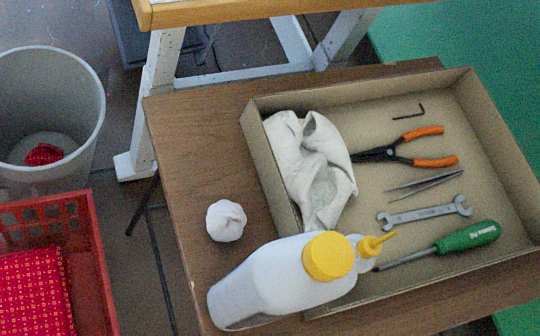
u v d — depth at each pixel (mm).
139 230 1234
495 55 1256
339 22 896
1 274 1080
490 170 646
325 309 500
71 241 1195
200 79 979
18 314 1051
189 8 595
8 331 1031
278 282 378
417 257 574
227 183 629
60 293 1074
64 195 974
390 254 586
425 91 705
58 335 1030
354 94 666
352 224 603
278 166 576
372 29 1271
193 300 565
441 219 609
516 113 1166
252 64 1484
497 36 1290
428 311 557
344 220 605
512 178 617
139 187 1288
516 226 607
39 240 1193
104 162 1317
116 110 1391
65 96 1189
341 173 585
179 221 603
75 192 977
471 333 1126
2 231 1094
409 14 1307
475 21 1313
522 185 602
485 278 577
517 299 564
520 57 1258
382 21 1287
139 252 1208
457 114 688
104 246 1212
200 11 604
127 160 1273
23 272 1085
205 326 546
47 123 1311
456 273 519
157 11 590
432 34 1277
